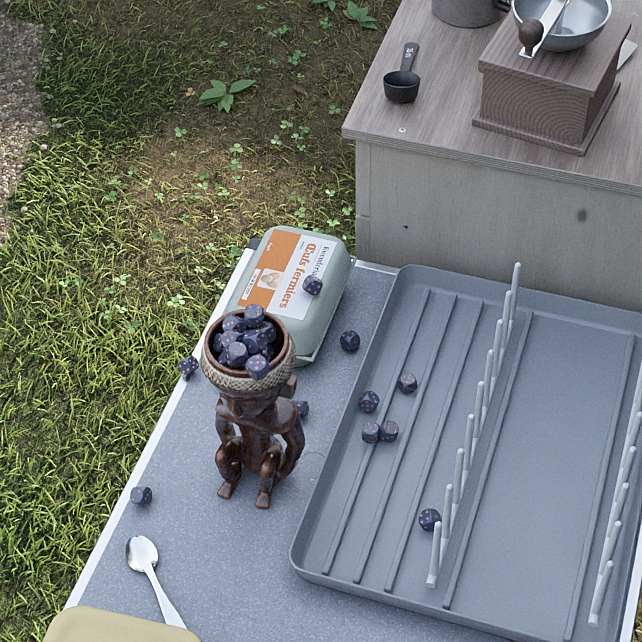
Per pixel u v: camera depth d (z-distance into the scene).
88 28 2.919
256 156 2.611
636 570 1.150
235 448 1.197
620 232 1.289
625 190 1.235
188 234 2.465
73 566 1.983
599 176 1.236
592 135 1.262
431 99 1.320
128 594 1.148
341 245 1.338
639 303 1.356
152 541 1.184
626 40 1.363
